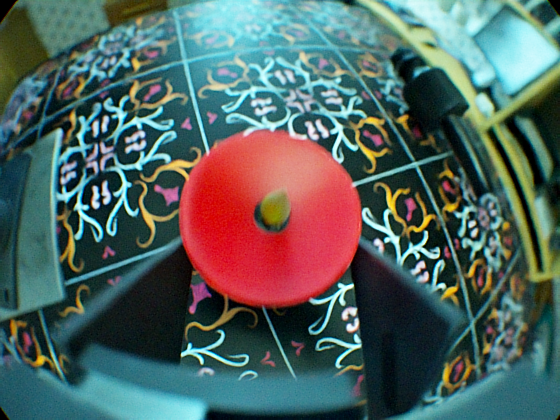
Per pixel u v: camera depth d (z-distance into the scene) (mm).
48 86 180
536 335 436
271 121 220
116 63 211
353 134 237
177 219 175
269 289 79
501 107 691
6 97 326
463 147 214
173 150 191
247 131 211
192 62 229
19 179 126
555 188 467
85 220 155
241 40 257
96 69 203
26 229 126
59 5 324
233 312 163
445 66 599
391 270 61
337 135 231
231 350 154
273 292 79
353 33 326
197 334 152
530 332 225
